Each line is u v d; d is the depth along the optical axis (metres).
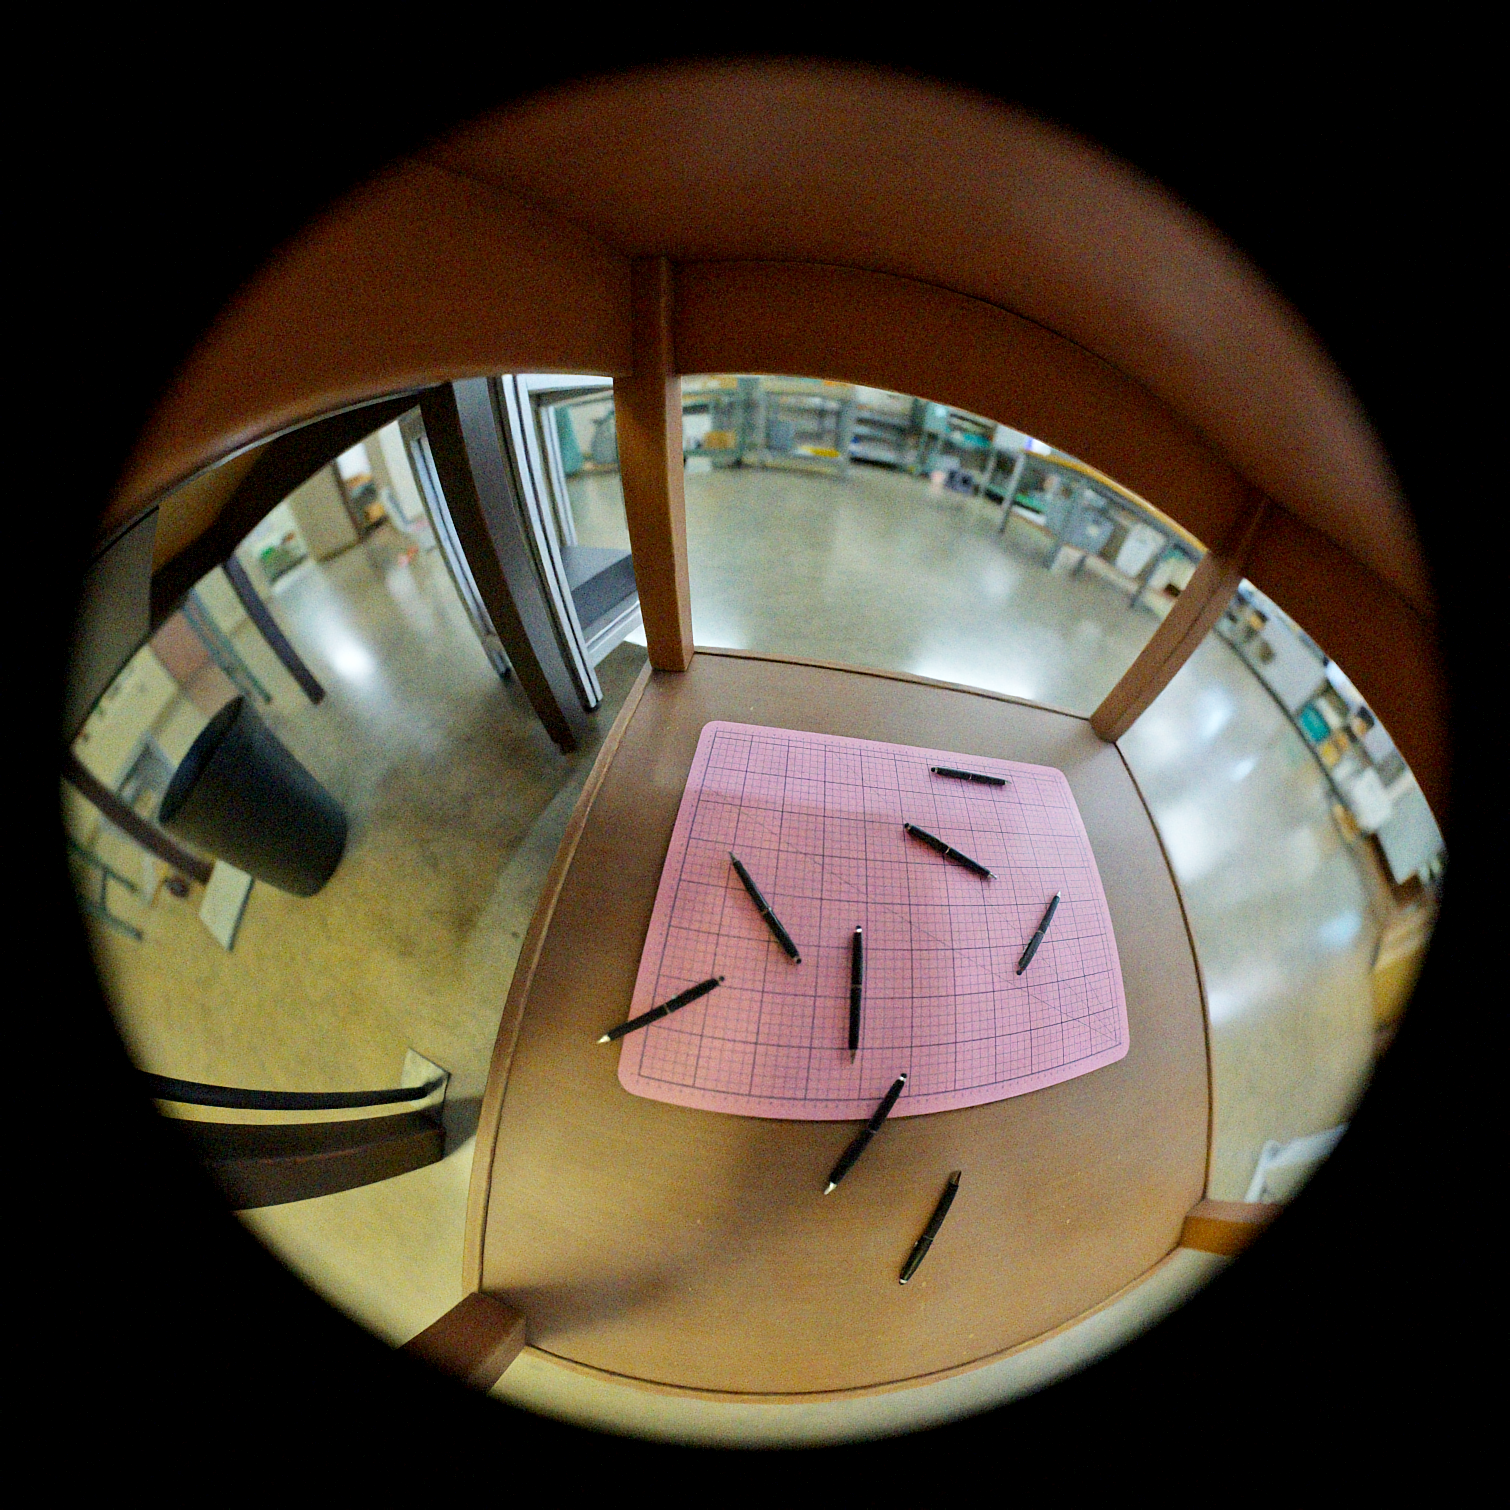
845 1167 0.176
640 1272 0.095
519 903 0.479
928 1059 0.243
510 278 0.067
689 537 1.478
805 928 0.329
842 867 0.372
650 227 0.087
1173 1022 0.204
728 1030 0.264
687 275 0.164
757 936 0.322
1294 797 0.692
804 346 0.226
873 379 0.244
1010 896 0.347
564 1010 0.260
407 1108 0.221
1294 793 0.714
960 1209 0.134
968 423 3.669
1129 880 0.350
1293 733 1.303
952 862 0.377
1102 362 0.139
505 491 0.336
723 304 0.192
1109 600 1.800
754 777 0.441
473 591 0.628
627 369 0.222
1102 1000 0.251
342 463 2.359
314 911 0.363
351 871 0.441
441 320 0.055
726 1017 0.272
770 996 0.286
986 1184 0.147
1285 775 0.812
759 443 2.735
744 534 1.525
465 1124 0.240
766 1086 0.232
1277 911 0.360
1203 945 0.388
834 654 0.926
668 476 0.331
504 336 0.094
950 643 1.023
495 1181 0.130
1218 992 0.303
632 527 0.382
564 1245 0.101
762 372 0.253
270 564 2.580
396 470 2.095
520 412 0.295
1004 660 1.000
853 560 1.392
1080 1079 0.199
